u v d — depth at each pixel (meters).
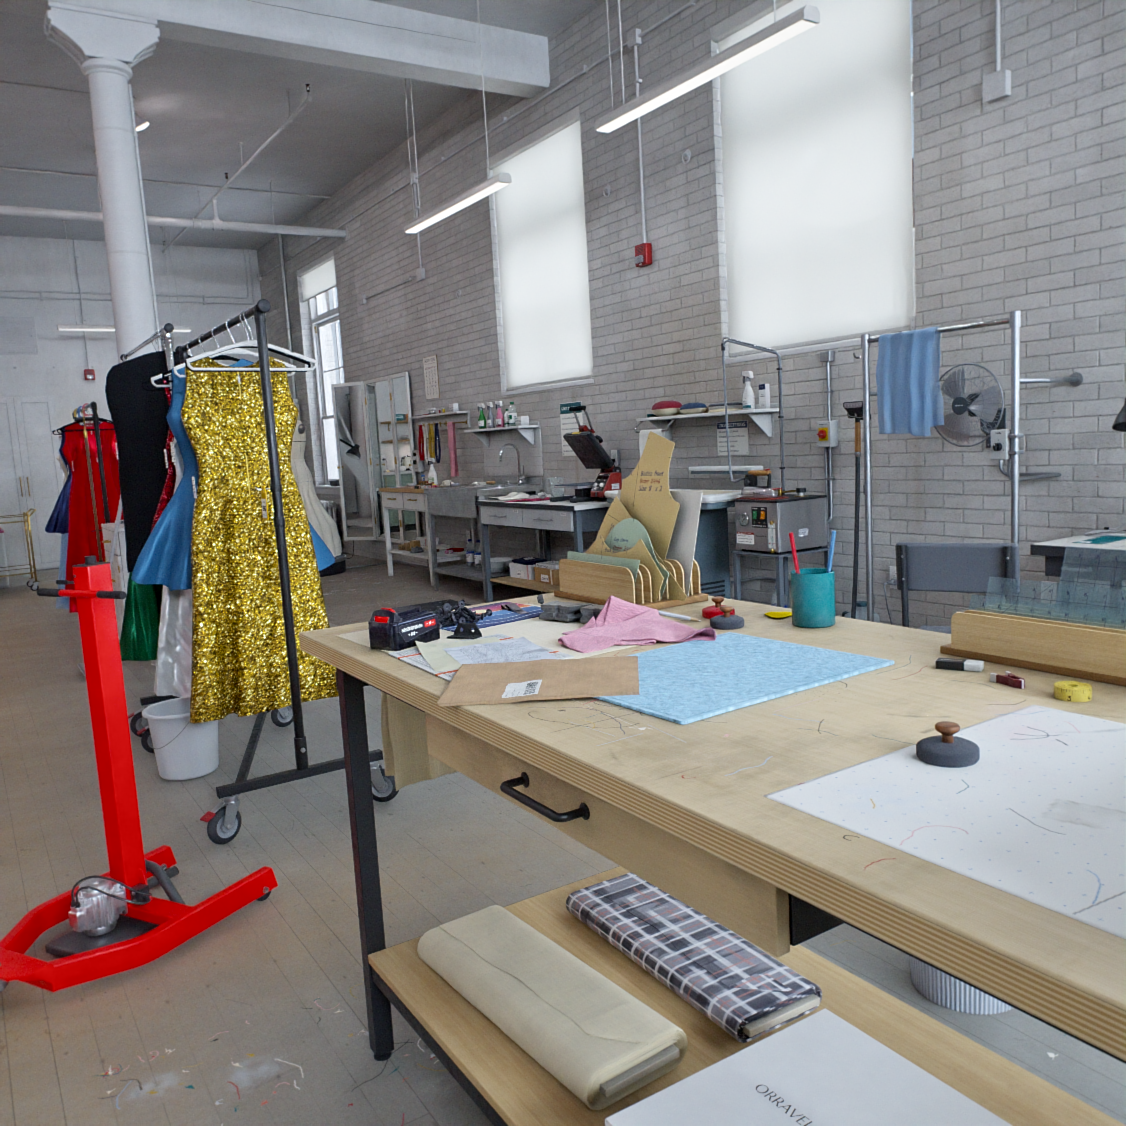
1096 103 3.858
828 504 5.267
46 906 2.583
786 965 1.816
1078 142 3.935
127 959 2.350
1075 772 0.940
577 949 1.916
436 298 9.042
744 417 5.757
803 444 5.386
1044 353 4.158
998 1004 2.017
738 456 5.839
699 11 5.681
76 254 12.455
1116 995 0.580
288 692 3.564
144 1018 2.181
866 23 4.777
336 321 11.911
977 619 1.385
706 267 5.884
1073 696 1.166
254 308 3.082
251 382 3.418
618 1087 1.451
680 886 0.991
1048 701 1.175
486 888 2.722
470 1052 1.610
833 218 5.087
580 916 1.998
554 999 1.630
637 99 4.870
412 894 2.712
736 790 0.944
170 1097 1.905
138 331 5.722
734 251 5.733
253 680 3.485
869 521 4.498
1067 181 3.990
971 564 3.179
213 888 2.822
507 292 8.020
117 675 2.519
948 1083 1.469
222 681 3.459
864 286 4.970
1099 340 3.955
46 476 11.920
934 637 1.553
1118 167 3.816
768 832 0.842
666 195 6.119
